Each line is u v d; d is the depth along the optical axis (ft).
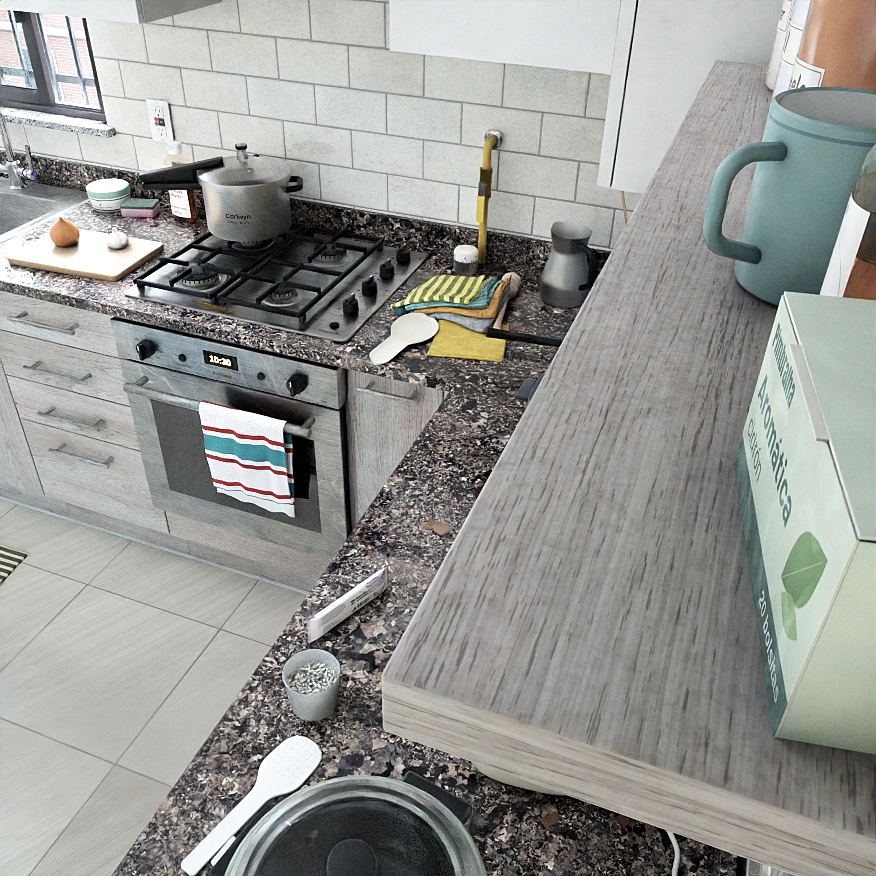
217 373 6.460
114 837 6.165
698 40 3.143
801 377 0.812
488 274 7.067
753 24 3.052
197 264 6.862
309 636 3.833
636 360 1.319
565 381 1.264
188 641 7.647
